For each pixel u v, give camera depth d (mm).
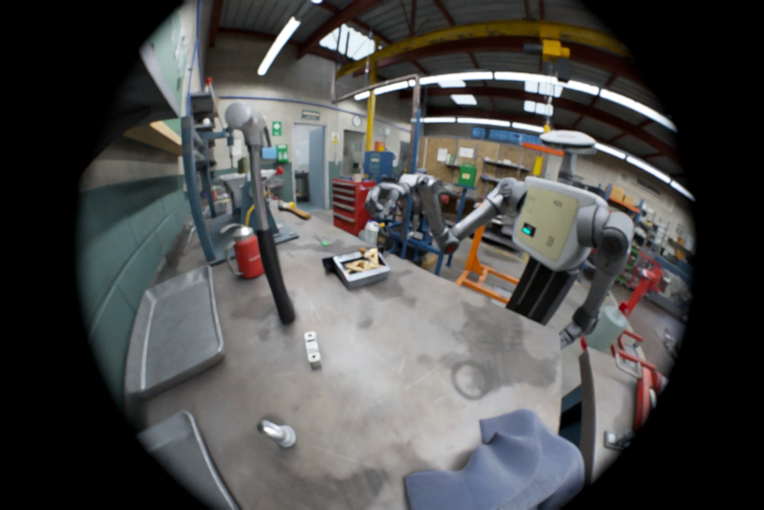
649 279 437
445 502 52
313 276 404
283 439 102
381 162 2510
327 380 195
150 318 162
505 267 2283
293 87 2394
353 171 7979
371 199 469
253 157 162
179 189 663
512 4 598
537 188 474
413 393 188
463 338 272
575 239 353
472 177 1677
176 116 131
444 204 4033
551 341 239
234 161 2230
